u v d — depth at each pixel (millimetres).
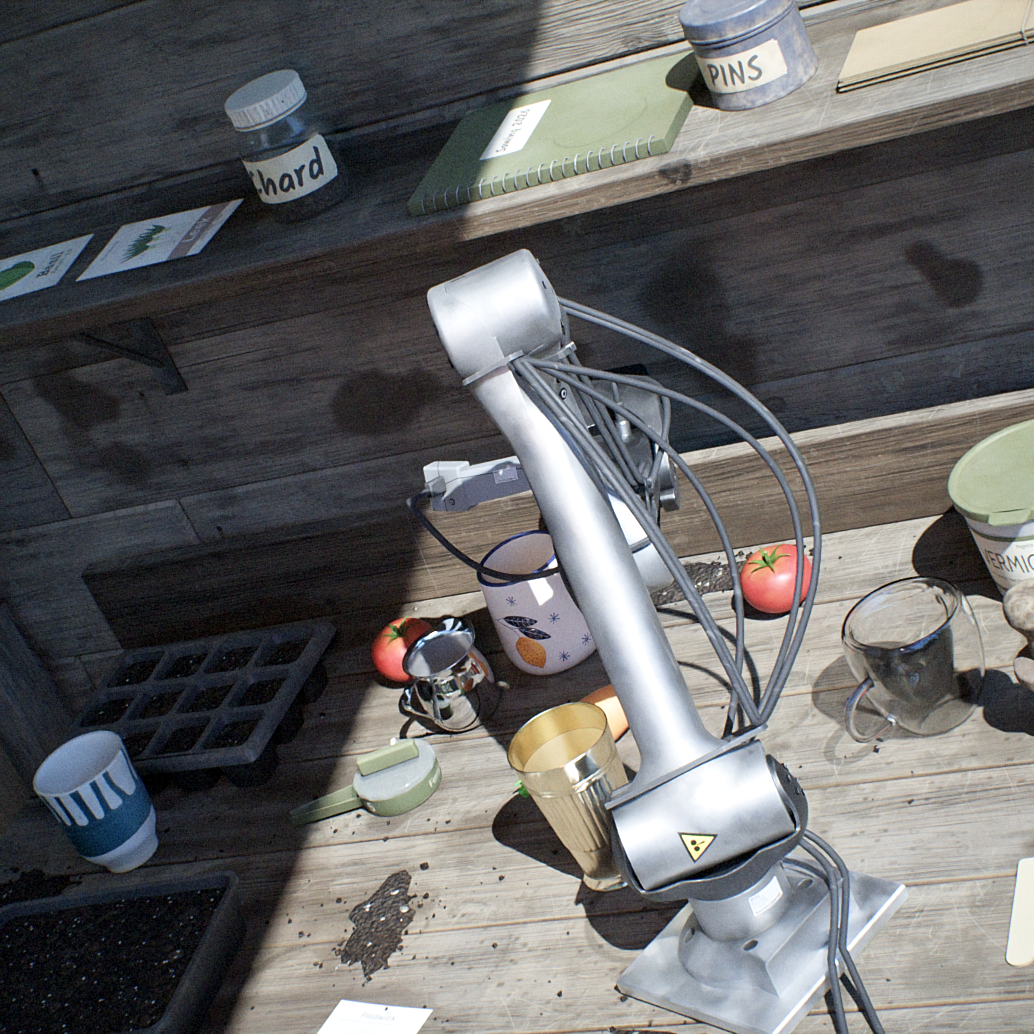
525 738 1893
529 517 2266
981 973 1671
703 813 1690
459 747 2138
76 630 2569
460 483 2028
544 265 2151
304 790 2176
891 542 2130
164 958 1980
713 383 2166
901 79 1796
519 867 1968
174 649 2363
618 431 2050
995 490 1950
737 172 1822
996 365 2073
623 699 1712
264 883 2089
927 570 2075
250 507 2404
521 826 2011
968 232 2012
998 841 1771
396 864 2036
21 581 2553
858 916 1743
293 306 2253
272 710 2203
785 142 1797
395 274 2201
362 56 2088
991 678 1925
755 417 2173
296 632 2299
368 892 2017
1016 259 2013
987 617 1990
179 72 2151
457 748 2138
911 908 1749
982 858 1763
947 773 1859
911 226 2024
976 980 1667
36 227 2290
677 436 2209
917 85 1776
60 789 2188
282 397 2317
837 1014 1674
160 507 2439
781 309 2104
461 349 1694
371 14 2064
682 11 1870
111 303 2064
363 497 2355
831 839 1845
